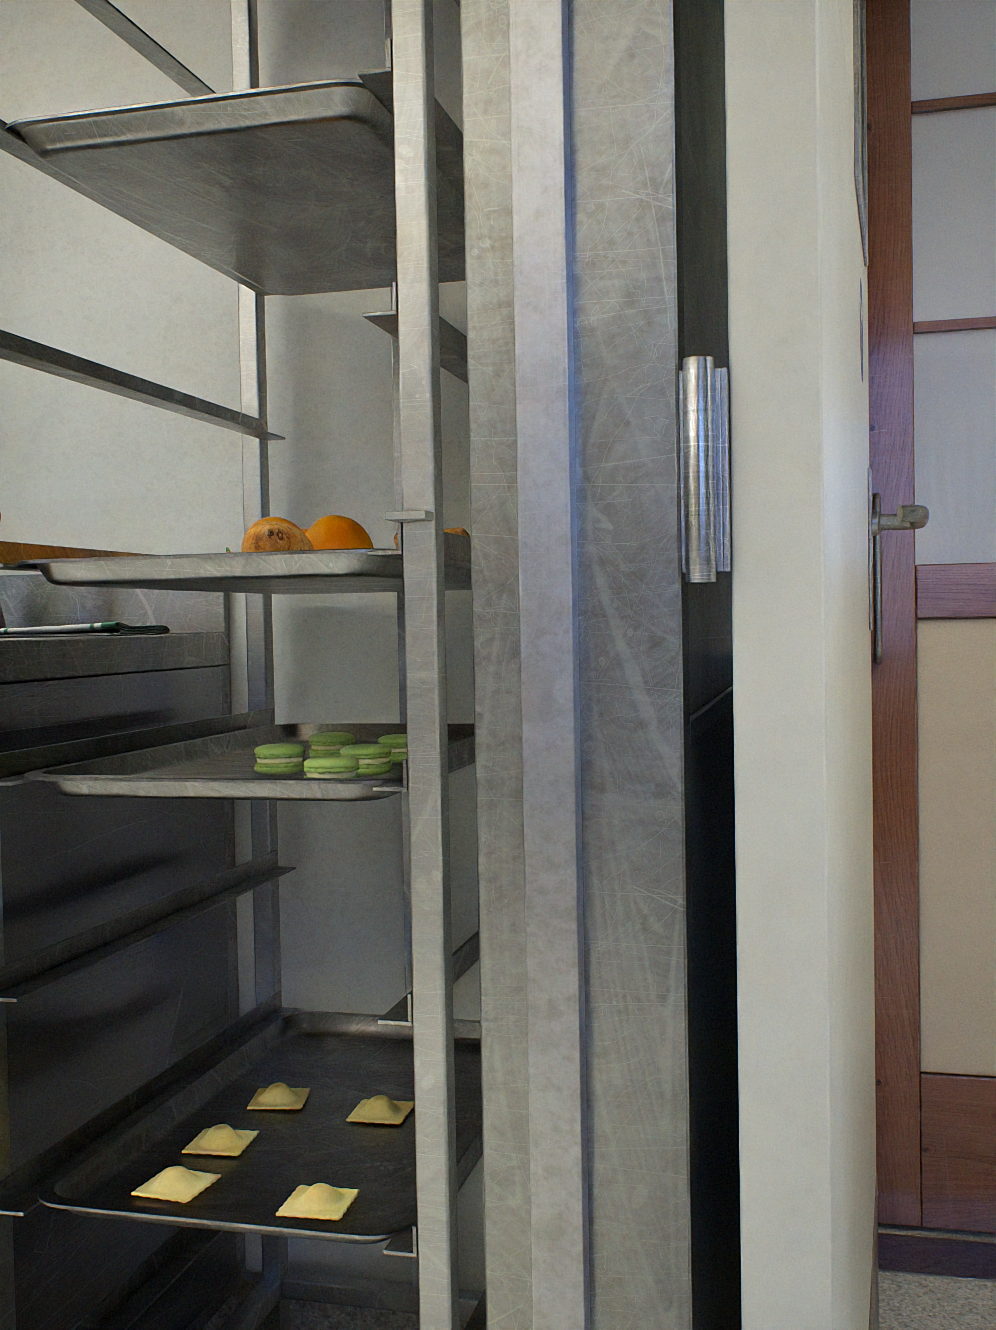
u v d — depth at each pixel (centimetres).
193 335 164.8
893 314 194.1
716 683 90.3
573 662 65.5
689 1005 67.3
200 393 164.9
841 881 78.0
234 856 165.5
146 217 120.7
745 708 65.4
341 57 158.7
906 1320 173.4
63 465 169.9
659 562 65.7
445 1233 95.3
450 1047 96.0
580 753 67.0
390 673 160.1
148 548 167.4
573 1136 66.3
